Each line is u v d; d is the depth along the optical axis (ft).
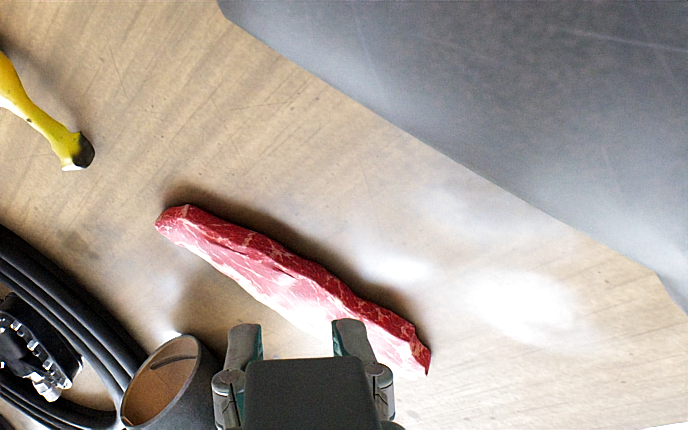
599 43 0.232
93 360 1.457
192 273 1.133
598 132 0.255
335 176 0.828
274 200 0.912
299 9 0.291
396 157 0.762
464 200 0.753
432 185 0.762
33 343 1.495
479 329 0.871
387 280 0.900
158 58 0.852
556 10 0.232
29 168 1.183
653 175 0.255
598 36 0.231
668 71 0.227
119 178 1.064
